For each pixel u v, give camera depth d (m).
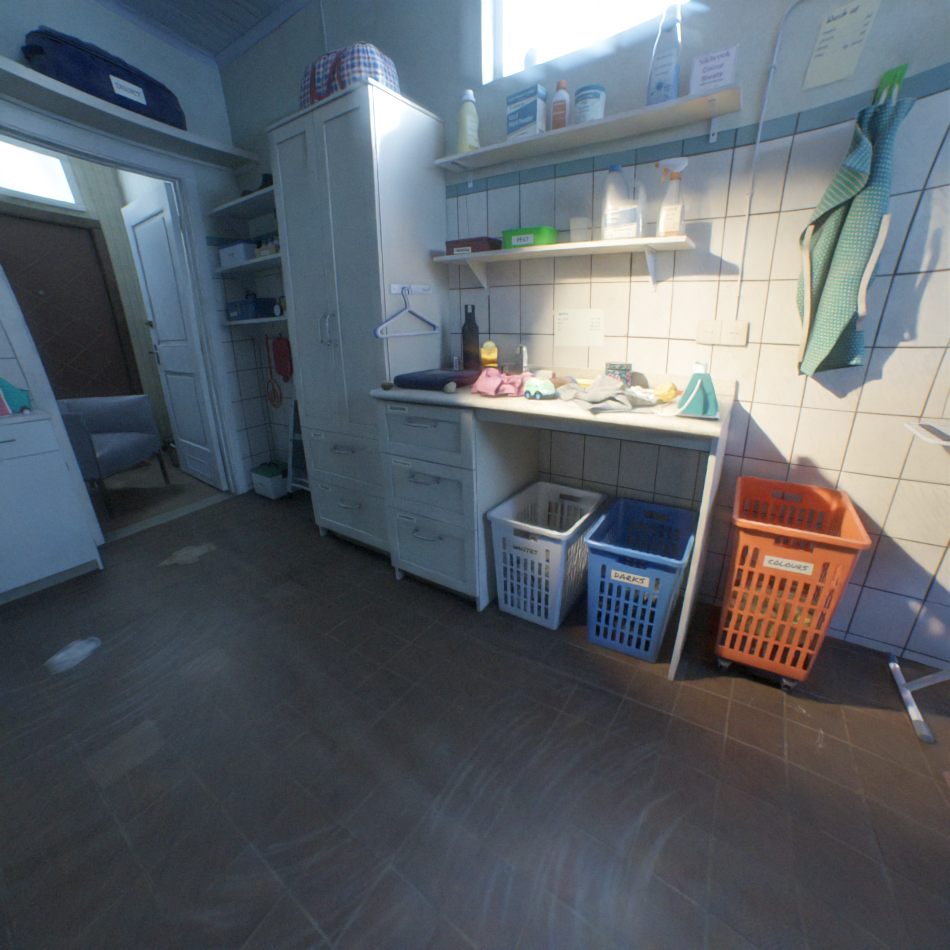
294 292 1.998
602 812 1.017
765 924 0.826
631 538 1.907
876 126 1.095
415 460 1.736
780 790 1.048
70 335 3.486
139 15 2.154
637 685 1.403
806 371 1.314
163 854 0.950
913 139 1.109
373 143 1.522
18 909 0.898
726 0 1.223
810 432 1.414
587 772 1.121
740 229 1.357
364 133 1.523
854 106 1.145
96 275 3.562
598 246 1.441
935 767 1.108
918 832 0.976
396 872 0.908
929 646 1.396
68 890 0.912
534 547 1.605
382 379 1.828
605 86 1.439
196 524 2.625
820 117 1.182
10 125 1.885
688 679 1.412
